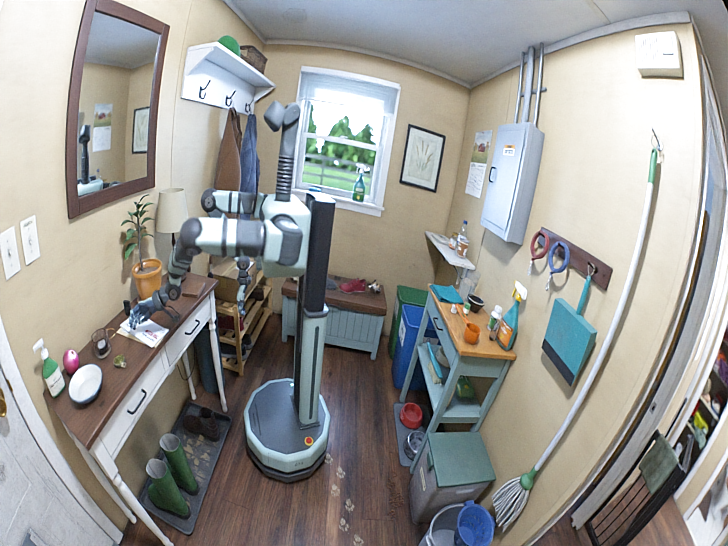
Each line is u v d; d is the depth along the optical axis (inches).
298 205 34.28
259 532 35.29
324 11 48.16
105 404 16.63
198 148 47.90
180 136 39.99
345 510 43.82
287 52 68.08
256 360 75.15
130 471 27.90
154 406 39.20
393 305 98.61
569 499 21.25
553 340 30.32
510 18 30.53
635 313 16.89
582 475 19.57
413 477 48.67
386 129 79.33
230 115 53.91
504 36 37.18
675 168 9.65
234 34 47.60
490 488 39.37
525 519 27.24
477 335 41.67
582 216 27.82
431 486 38.88
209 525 32.36
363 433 62.07
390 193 84.76
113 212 25.59
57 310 14.95
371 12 46.12
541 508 24.88
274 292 96.60
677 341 25.20
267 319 94.45
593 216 25.42
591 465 18.64
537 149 37.71
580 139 27.18
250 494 41.29
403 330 74.74
